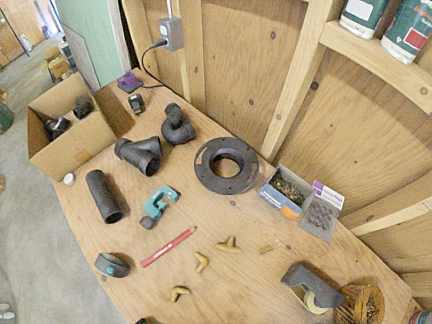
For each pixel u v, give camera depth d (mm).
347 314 273
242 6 378
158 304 349
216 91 715
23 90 2218
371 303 257
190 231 438
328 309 327
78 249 1053
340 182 515
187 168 537
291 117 465
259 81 522
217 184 451
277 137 500
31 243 1029
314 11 219
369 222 395
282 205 431
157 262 402
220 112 796
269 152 573
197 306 350
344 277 364
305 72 312
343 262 385
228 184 451
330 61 325
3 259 914
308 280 326
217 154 508
